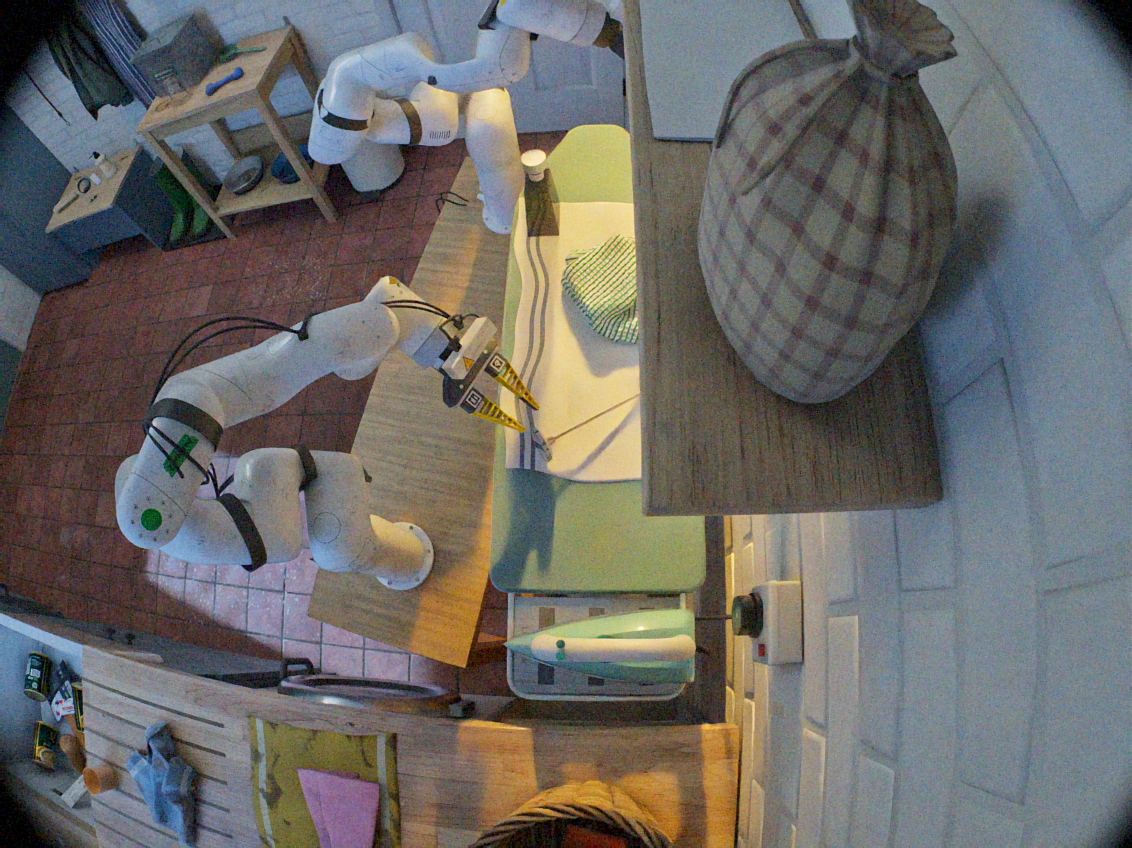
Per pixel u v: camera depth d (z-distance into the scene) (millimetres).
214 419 559
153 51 1310
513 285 1048
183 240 2293
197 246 2276
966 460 266
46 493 1958
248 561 682
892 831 295
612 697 840
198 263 2243
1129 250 133
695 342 321
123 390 2074
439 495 1094
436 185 2244
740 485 296
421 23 1698
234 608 1774
